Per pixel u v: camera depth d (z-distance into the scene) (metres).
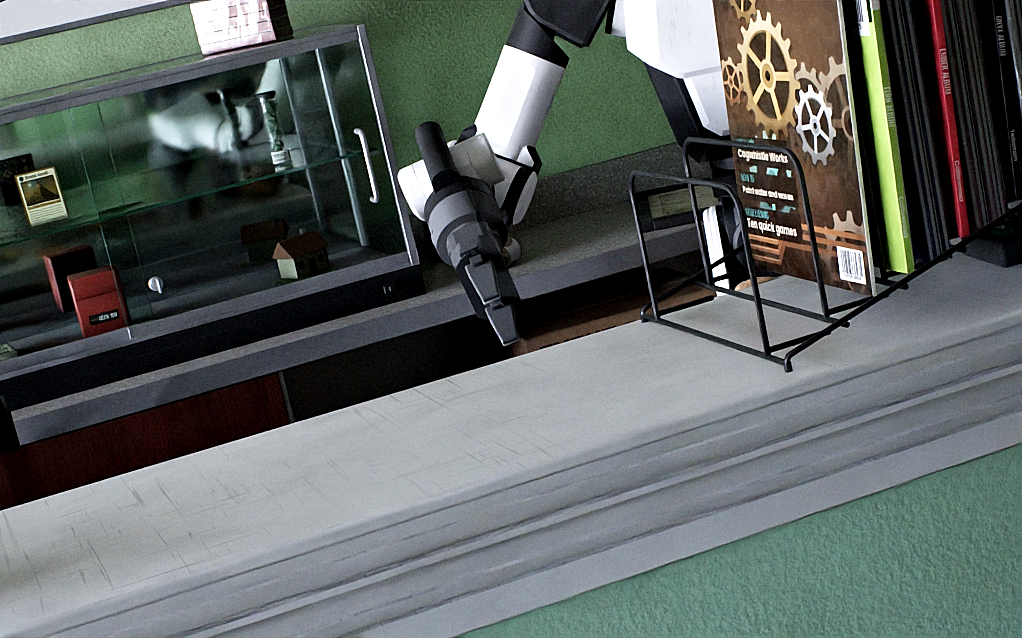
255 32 3.019
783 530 1.420
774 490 1.403
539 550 1.338
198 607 1.234
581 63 3.434
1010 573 1.495
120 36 3.153
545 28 2.573
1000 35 1.413
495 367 1.583
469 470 1.313
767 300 1.509
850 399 1.377
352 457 1.409
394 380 3.380
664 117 3.504
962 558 1.477
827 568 1.438
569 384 1.479
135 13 3.145
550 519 1.319
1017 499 1.487
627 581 1.382
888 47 1.394
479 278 2.150
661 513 1.364
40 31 3.098
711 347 1.495
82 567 1.287
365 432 1.470
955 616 1.483
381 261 3.009
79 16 3.115
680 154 3.503
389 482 1.326
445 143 2.289
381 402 1.551
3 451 1.636
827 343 1.433
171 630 1.233
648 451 1.326
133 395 2.832
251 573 1.242
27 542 1.374
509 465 1.304
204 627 1.250
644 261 1.584
